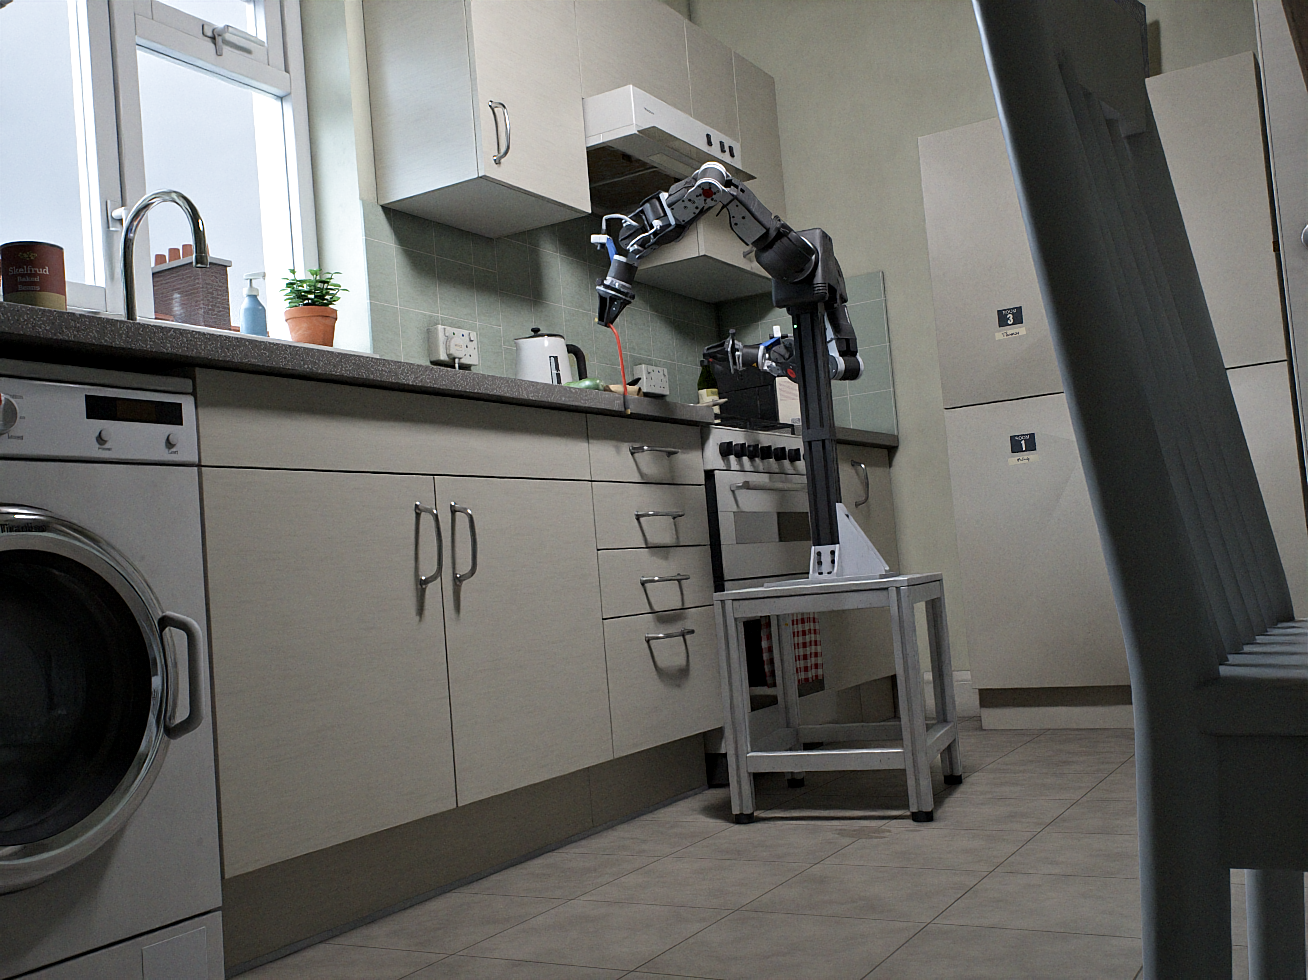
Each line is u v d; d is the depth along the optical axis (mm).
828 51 4371
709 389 3830
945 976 1600
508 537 2432
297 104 3098
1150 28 3852
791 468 3509
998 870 2101
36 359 1732
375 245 3059
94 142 2621
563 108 3245
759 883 2143
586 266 3848
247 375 1928
